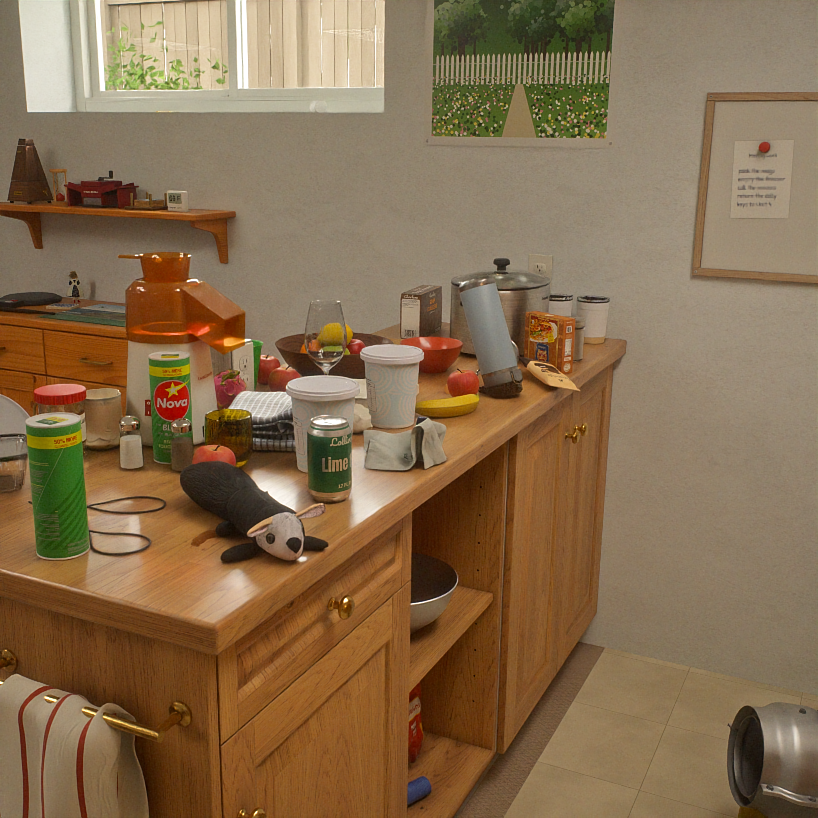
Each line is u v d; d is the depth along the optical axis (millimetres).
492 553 2167
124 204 3282
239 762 1259
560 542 2517
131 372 1737
